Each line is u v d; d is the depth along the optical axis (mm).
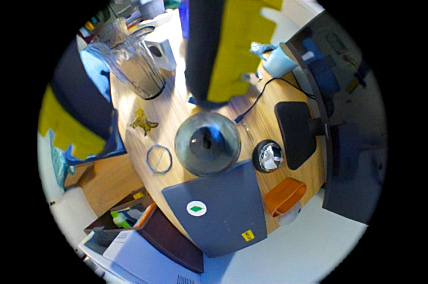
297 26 113
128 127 222
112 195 876
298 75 266
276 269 119
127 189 904
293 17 87
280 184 255
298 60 150
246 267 181
